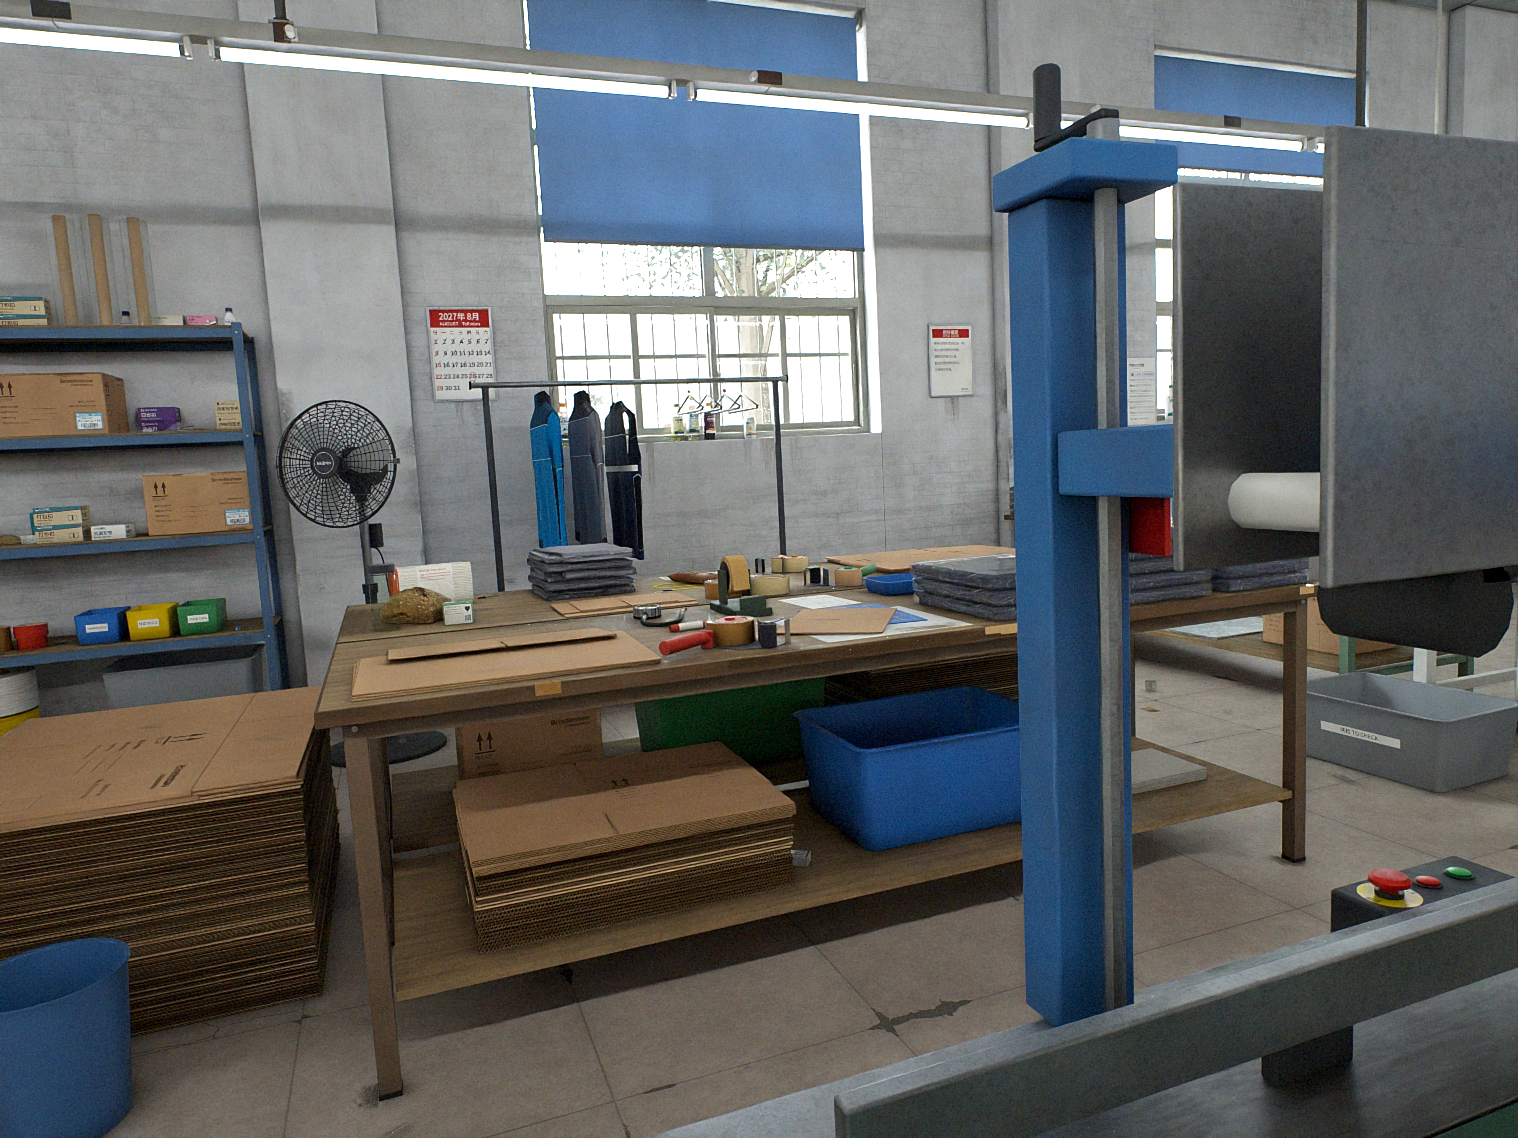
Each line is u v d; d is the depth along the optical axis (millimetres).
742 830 2093
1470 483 391
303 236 4345
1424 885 1061
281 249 4318
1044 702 800
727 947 2301
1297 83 6526
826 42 5323
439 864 2377
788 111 5278
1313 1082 742
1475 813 2860
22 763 2302
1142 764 2747
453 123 4637
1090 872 817
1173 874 2563
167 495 4032
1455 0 6715
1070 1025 674
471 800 2242
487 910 1916
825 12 5362
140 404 4279
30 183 4074
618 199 4994
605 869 1994
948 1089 623
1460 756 3033
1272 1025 723
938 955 2214
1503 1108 699
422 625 2588
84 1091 1707
